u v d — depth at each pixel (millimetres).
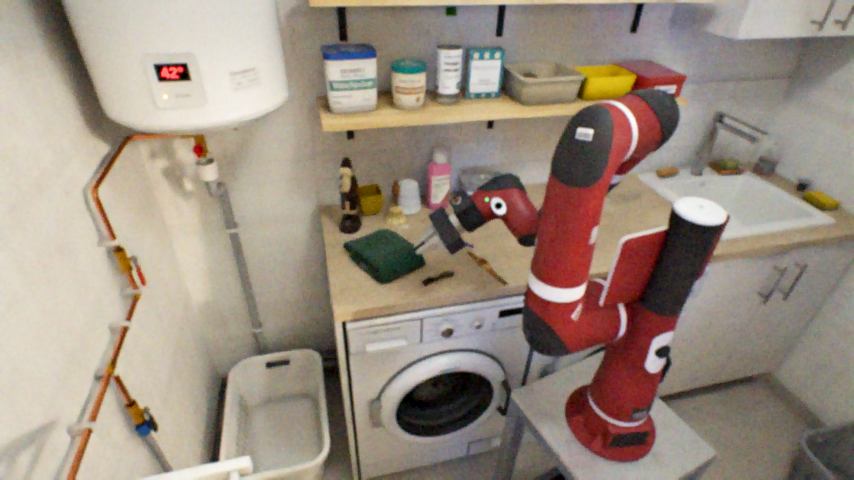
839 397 1914
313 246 1832
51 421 849
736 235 1606
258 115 1102
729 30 1442
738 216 2042
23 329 804
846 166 1784
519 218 1121
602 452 1063
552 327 887
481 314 1407
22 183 852
